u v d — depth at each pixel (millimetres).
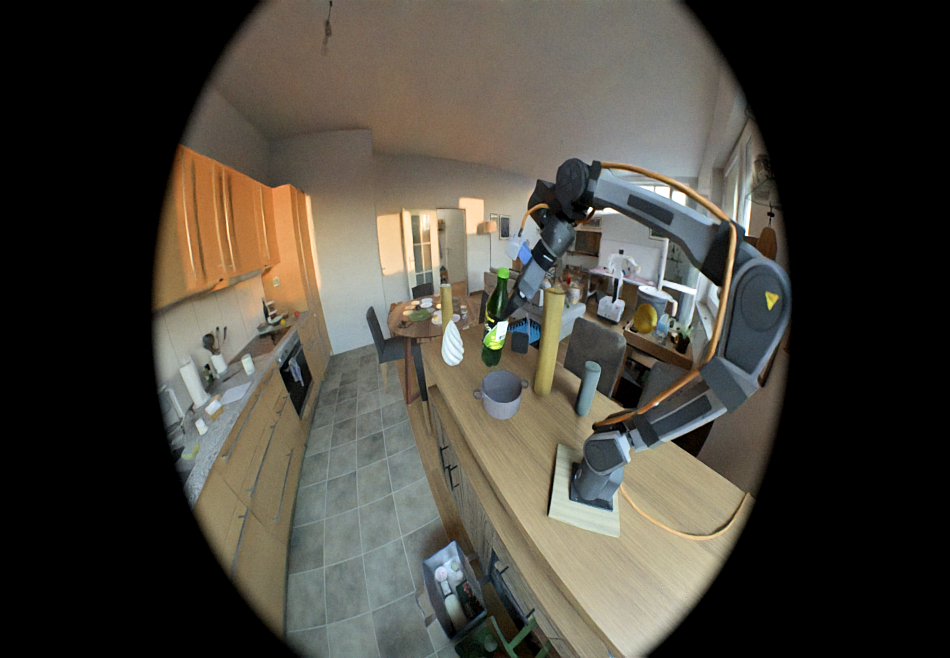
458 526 952
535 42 1034
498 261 5551
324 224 2223
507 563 360
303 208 1882
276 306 1624
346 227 2427
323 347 2138
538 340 2004
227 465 351
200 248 431
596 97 1519
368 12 647
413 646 374
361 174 2347
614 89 1284
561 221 285
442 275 6211
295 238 1639
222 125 544
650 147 2058
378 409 1826
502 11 791
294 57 673
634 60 830
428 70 1384
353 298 2734
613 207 194
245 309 1122
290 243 1599
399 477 1225
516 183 5236
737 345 65
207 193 438
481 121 2467
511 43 1084
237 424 500
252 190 957
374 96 1575
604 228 4649
